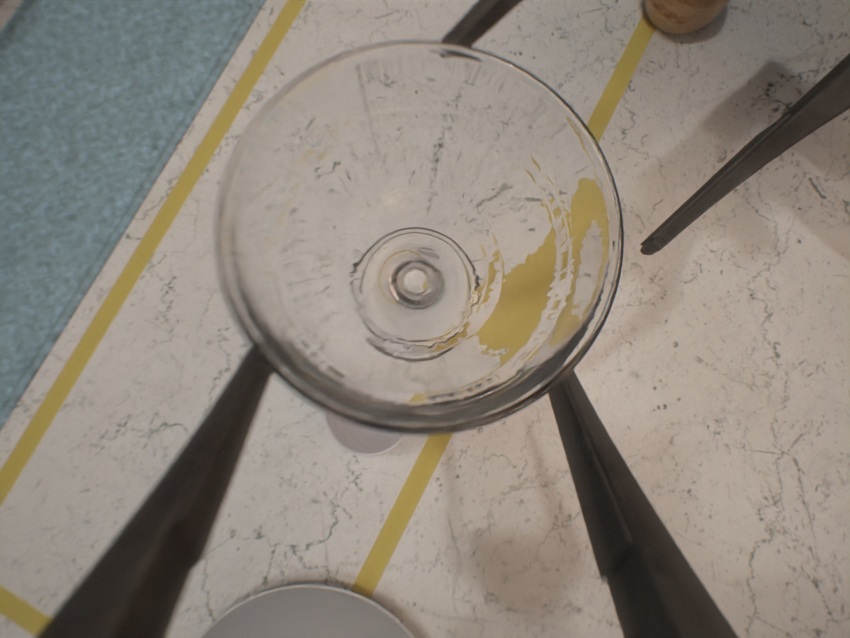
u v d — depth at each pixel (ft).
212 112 1.725
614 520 0.272
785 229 1.574
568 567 1.427
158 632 0.232
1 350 1.593
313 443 1.515
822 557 1.405
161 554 0.231
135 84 1.743
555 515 1.452
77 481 1.523
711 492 1.447
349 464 1.500
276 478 1.501
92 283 1.628
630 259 1.577
